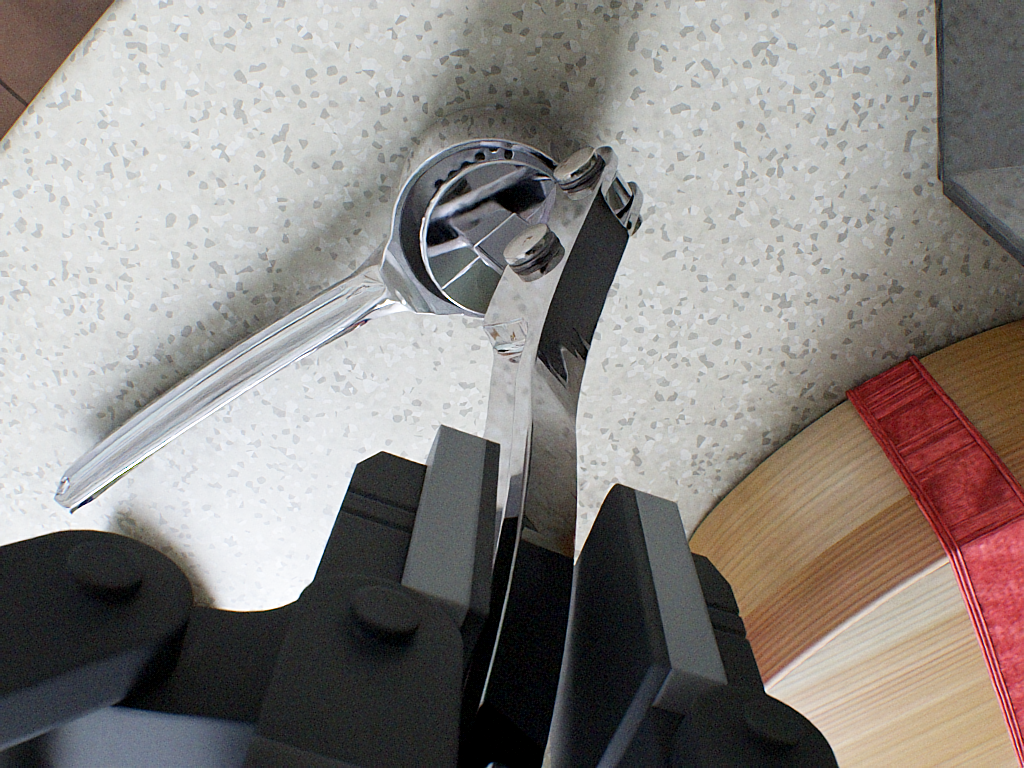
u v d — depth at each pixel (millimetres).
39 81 1082
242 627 72
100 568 61
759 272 235
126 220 222
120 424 249
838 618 200
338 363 243
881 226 230
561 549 116
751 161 221
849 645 202
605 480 263
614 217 170
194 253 227
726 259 233
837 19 205
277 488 260
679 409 253
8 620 55
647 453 259
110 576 61
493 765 96
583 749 88
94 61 204
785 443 257
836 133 218
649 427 255
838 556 212
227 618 72
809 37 207
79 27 1054
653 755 76
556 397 138
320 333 213
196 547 269
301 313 221
